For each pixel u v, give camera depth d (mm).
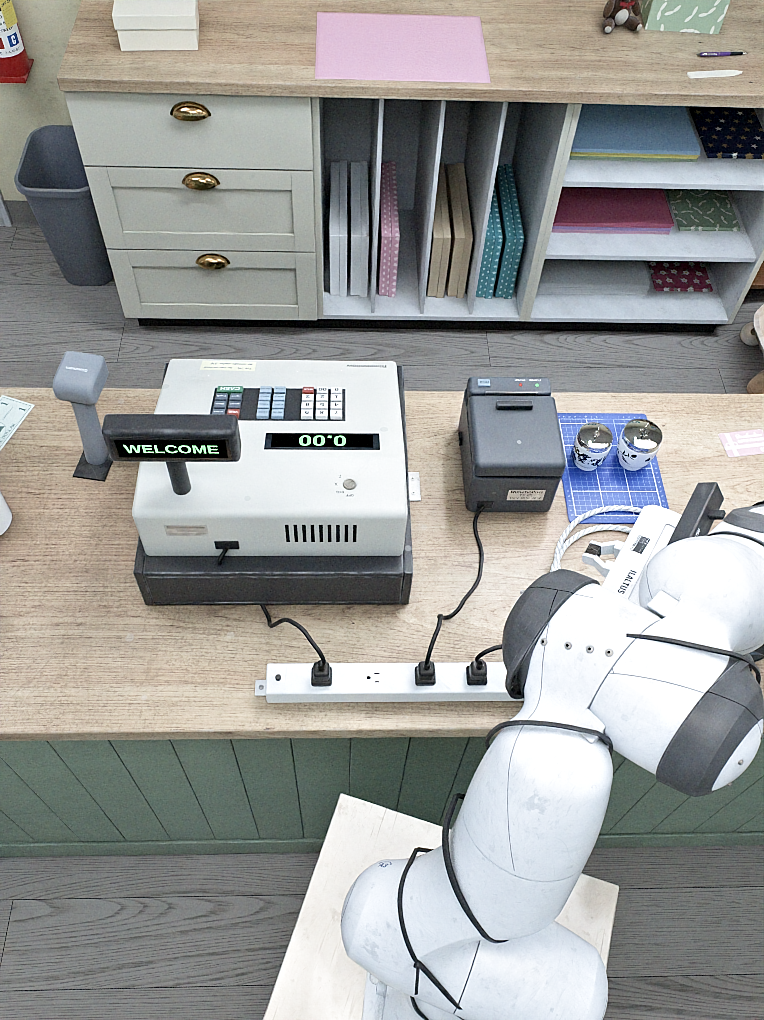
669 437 1616
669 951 1980
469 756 1526
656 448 1504
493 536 1481
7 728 1267
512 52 2320
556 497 1531
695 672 670
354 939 818
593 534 1491
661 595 736
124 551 1436
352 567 1316
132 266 2700
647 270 3082
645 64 2314
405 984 808
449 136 2975
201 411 1373
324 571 1310
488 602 1411
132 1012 1873
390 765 1556
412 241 3117
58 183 3027
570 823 666
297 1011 1101
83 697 1297
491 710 1311
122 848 1965
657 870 2076
